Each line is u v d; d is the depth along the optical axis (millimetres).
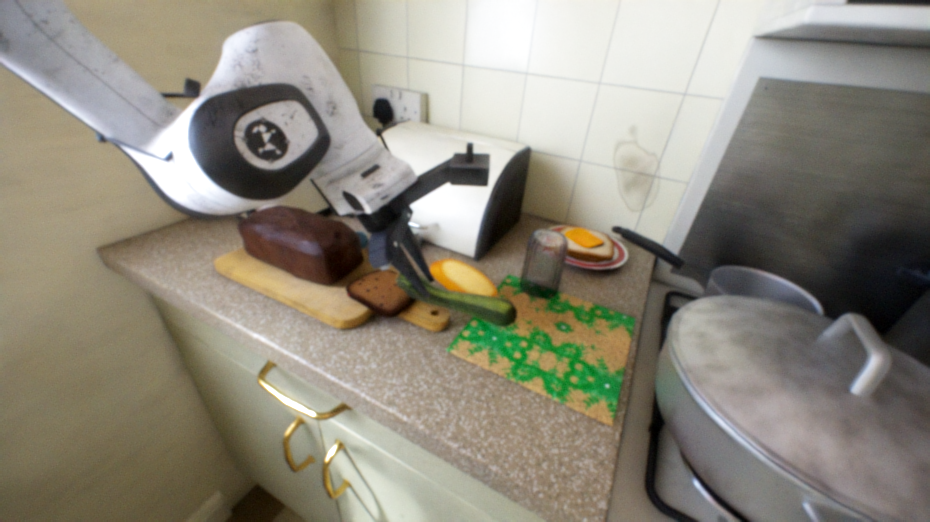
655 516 393
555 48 716
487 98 822
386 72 910
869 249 598
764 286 621
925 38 351
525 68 758
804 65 539
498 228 741
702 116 658
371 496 673
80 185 597
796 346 351
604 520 338
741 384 327
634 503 402
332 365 461
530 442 395
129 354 737
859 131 543
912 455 273
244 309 535
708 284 598
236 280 582
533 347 511
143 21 603
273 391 550
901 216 564
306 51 335
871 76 515
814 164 582
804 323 386
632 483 420
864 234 593
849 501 260
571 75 724
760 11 568
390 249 415
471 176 386
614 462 385
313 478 784
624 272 706
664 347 414
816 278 649
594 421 424
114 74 319
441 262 645
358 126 379
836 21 293
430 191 409
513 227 832
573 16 680
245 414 803
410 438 420
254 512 1118
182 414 879
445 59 827
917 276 517
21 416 625
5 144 518
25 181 545
